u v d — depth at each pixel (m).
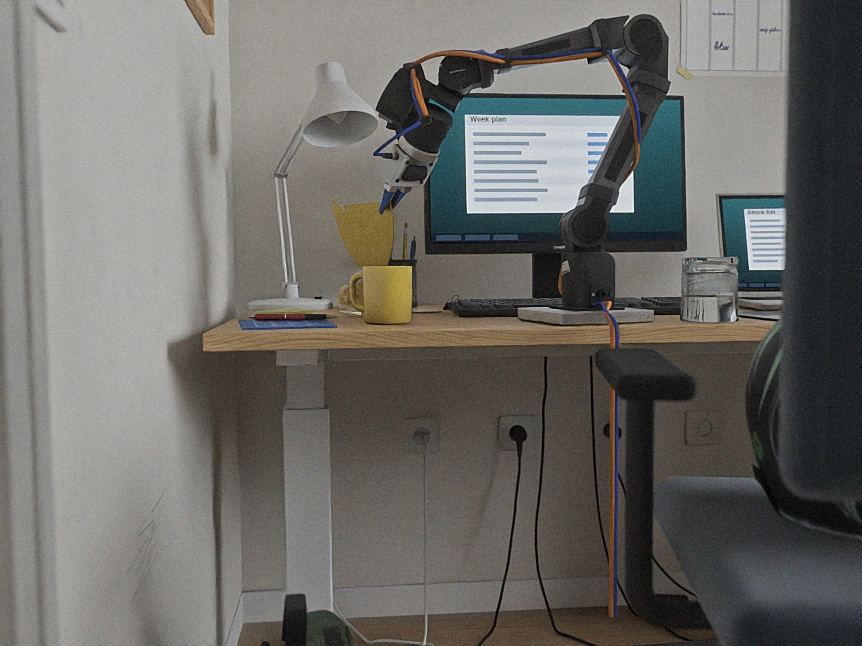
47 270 0.691
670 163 1.739
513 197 1.698
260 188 1.878
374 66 1.882
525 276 1.944
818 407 0.612
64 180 0.737
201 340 1.434
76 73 0.775
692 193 1.966
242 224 1.879
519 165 1.700
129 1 0.976
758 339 1.209
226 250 1.760
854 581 0.741
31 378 0.624
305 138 1.536
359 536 1.949
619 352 0.929
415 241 1.754
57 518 0.706
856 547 0.829
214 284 1.589
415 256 1.918
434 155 1.286
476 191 1.689
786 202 0.626
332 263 1.903
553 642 1.823
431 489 1.957
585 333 1.186
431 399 1.943
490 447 1.963
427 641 1.834
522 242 1.701
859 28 0.591
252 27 1.854
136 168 0.997
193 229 1.373
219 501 1.609
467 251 1.687
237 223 1.878
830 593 0.715
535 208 1.704
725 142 1.965
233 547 1.798
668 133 1.739
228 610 1.708
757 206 1.756
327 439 1.486
